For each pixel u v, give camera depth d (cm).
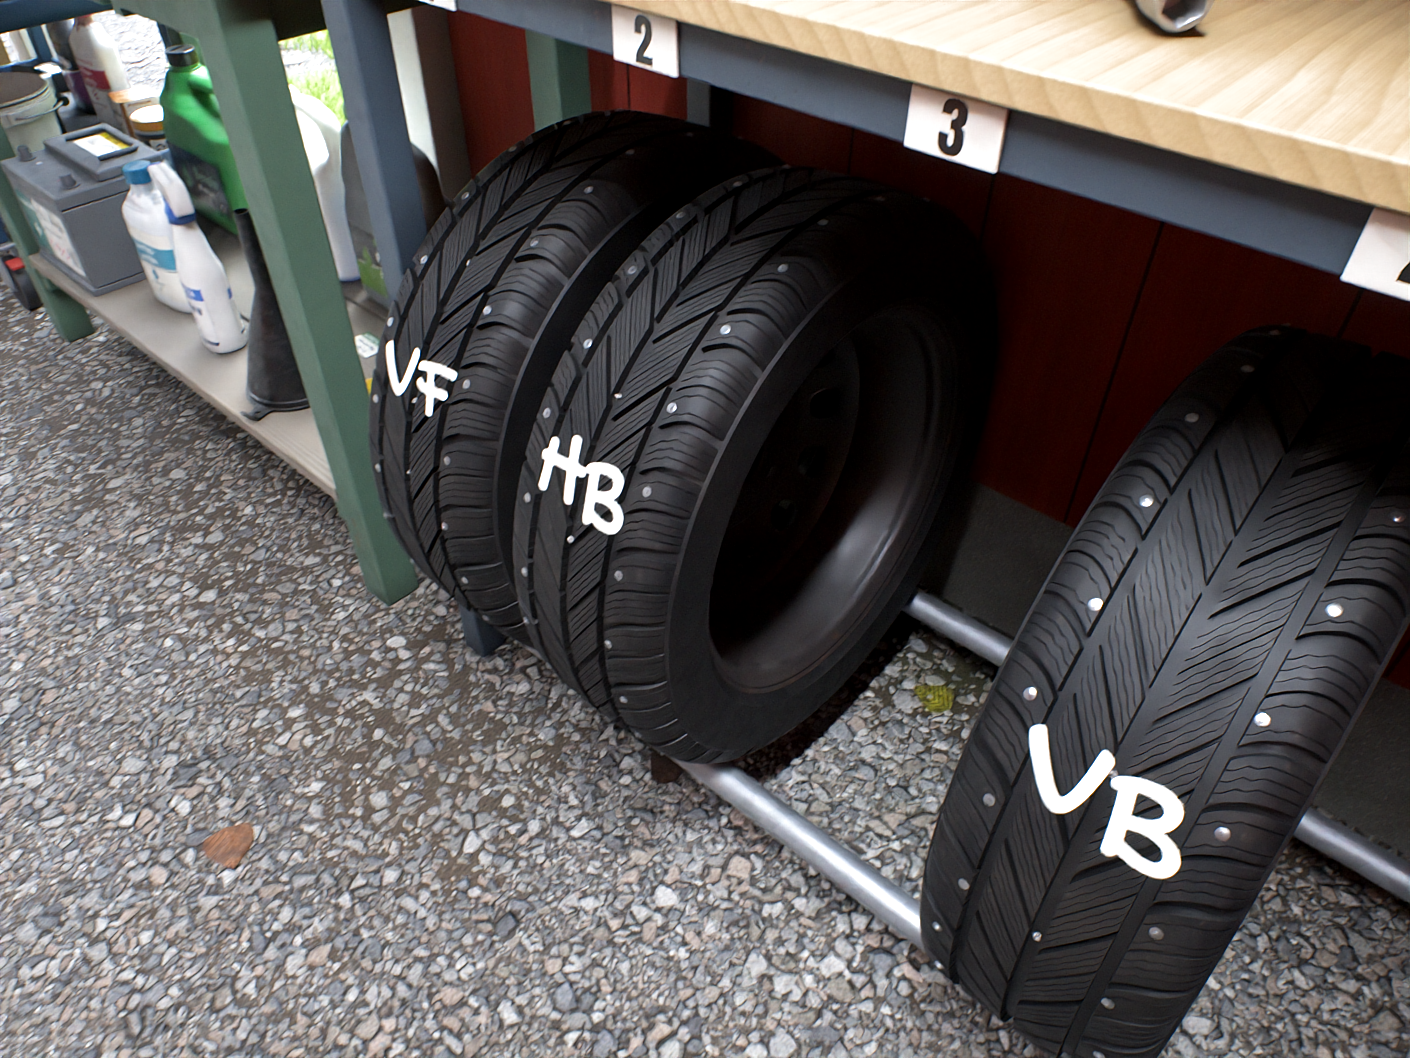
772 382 70.7
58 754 110.9
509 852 102.2
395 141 81.0
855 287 73.9
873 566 106.8
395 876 100.2
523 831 104.0
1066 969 56.6
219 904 97.8
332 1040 88.4
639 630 73.4
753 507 101.5
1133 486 55.9
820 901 98.4
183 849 102.3
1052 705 54.8
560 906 97.9
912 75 45.4
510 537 86.9
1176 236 86.7
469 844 102.9
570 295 80.1
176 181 126.5
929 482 105.6
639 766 110.1
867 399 103.9
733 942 95.2
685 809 106.1
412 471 85.3
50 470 148.6
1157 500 55.0
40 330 178.8
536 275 78.4
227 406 131.9
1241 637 50.5
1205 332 89.2
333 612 127.3
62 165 151.9
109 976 92.5
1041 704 54.8
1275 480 54.2
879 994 91.6
